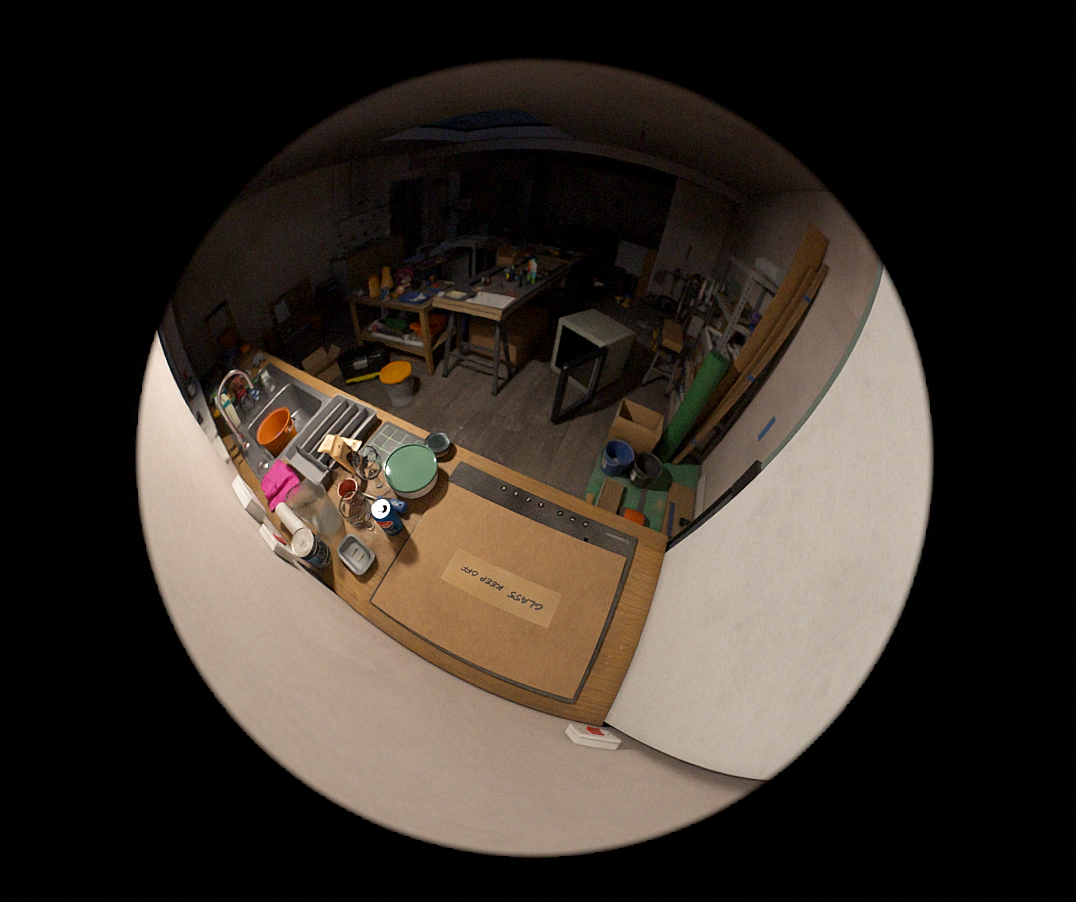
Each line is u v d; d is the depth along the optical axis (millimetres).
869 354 145
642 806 78
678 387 2770
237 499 436
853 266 338
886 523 97
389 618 606
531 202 5242
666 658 461
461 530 776
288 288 2300
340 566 658
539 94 601
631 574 756
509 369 2499
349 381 2306
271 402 989
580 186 5051
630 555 784
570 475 2038
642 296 4323
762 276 1024
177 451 161
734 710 189
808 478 287
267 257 1627
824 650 116
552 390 2539
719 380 1500
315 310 2994
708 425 1789
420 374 2511
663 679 416
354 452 788
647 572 762
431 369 2459
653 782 137
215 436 633
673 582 645
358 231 2822
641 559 785
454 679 511
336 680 171
